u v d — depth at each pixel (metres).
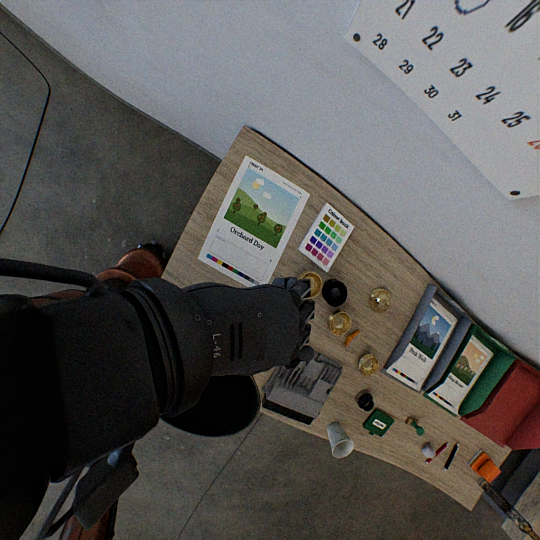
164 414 0.112
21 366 0.062
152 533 1.836
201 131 1.039
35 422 0.066
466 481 0.948
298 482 1.906
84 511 0.110
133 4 0.408
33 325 0.069
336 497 1.986
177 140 1.448
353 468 1.949
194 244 0.692
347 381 0.799
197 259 0.698
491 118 0.207
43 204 1.397
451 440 0.911
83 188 1.415
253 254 0.711
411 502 2.096
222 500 1.860
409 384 0.829
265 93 0.454
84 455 0.073
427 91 0.220
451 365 0.800
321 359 0.768
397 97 0.262
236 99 0.552
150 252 1.292
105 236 1.477
